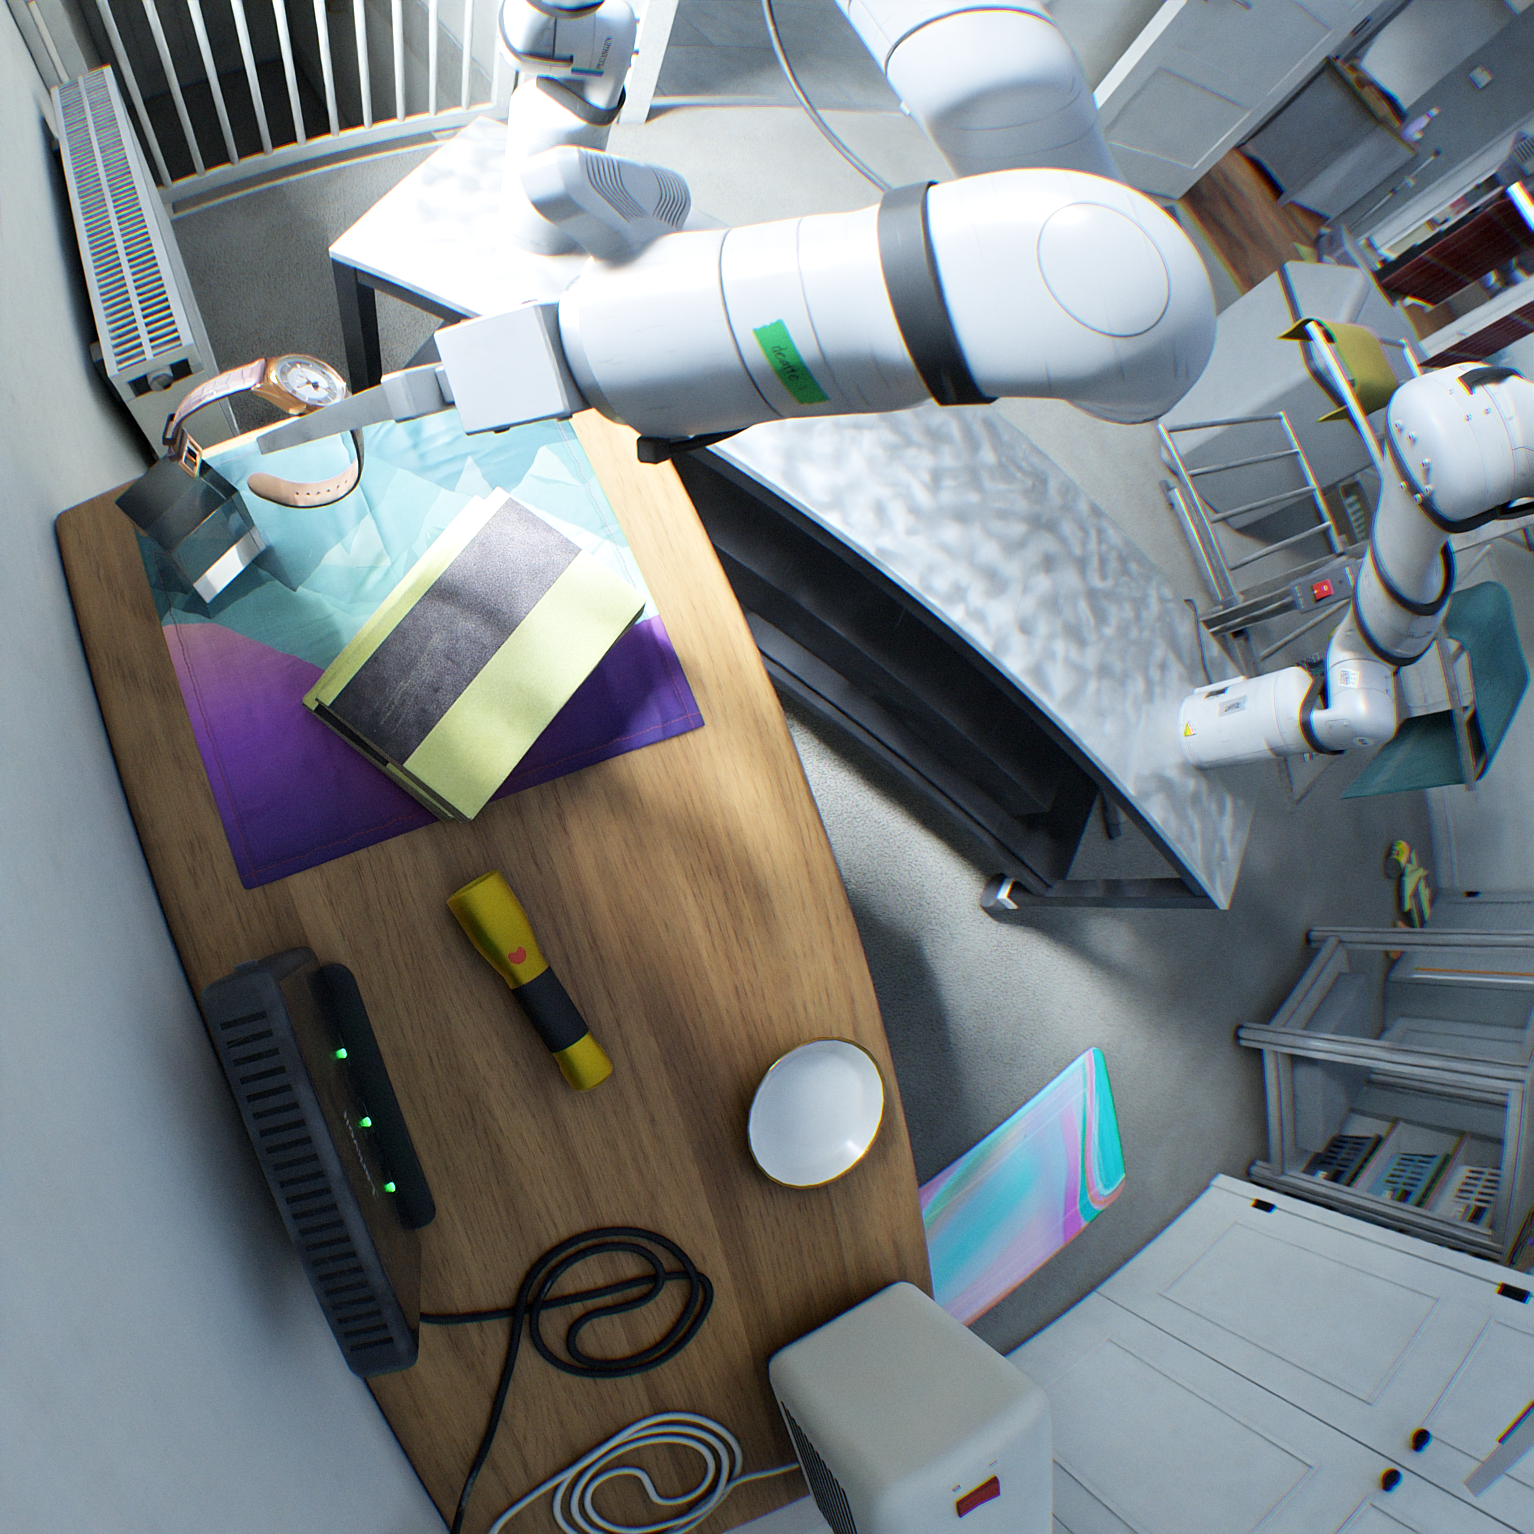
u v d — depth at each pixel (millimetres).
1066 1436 903
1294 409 881
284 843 508
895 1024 1292
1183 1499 567
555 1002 476
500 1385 483
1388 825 1316
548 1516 479
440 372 290
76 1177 281
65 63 859
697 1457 482
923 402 206
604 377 251
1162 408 148
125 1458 210
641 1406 486
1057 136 131
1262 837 1312
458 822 509
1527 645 727
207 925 506
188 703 513
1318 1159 1142
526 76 1218
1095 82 1055
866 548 723
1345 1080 1027
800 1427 400
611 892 507
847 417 732
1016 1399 293
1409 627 276
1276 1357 668
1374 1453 320
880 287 177
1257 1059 1280
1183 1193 1263
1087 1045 1287
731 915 506
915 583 721
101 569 519
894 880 1307
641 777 511
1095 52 928
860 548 728
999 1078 1285
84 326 821
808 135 1412
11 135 618
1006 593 722
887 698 1066
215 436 958
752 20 1450
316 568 518
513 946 473
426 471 522
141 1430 229
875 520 725
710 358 226
